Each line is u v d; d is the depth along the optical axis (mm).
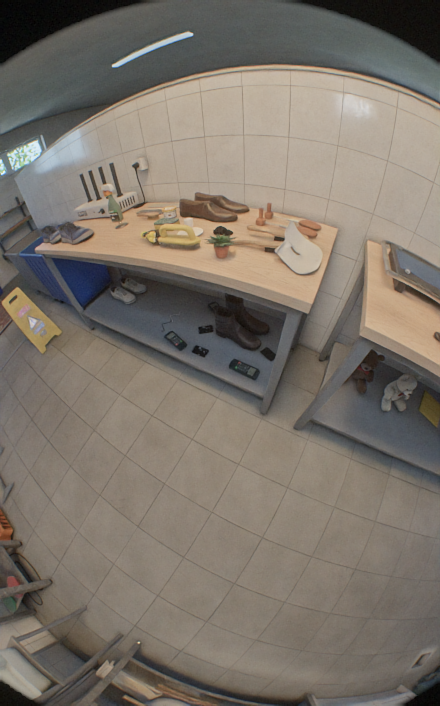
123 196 942
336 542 836
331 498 970
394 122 246
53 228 899
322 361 1424
